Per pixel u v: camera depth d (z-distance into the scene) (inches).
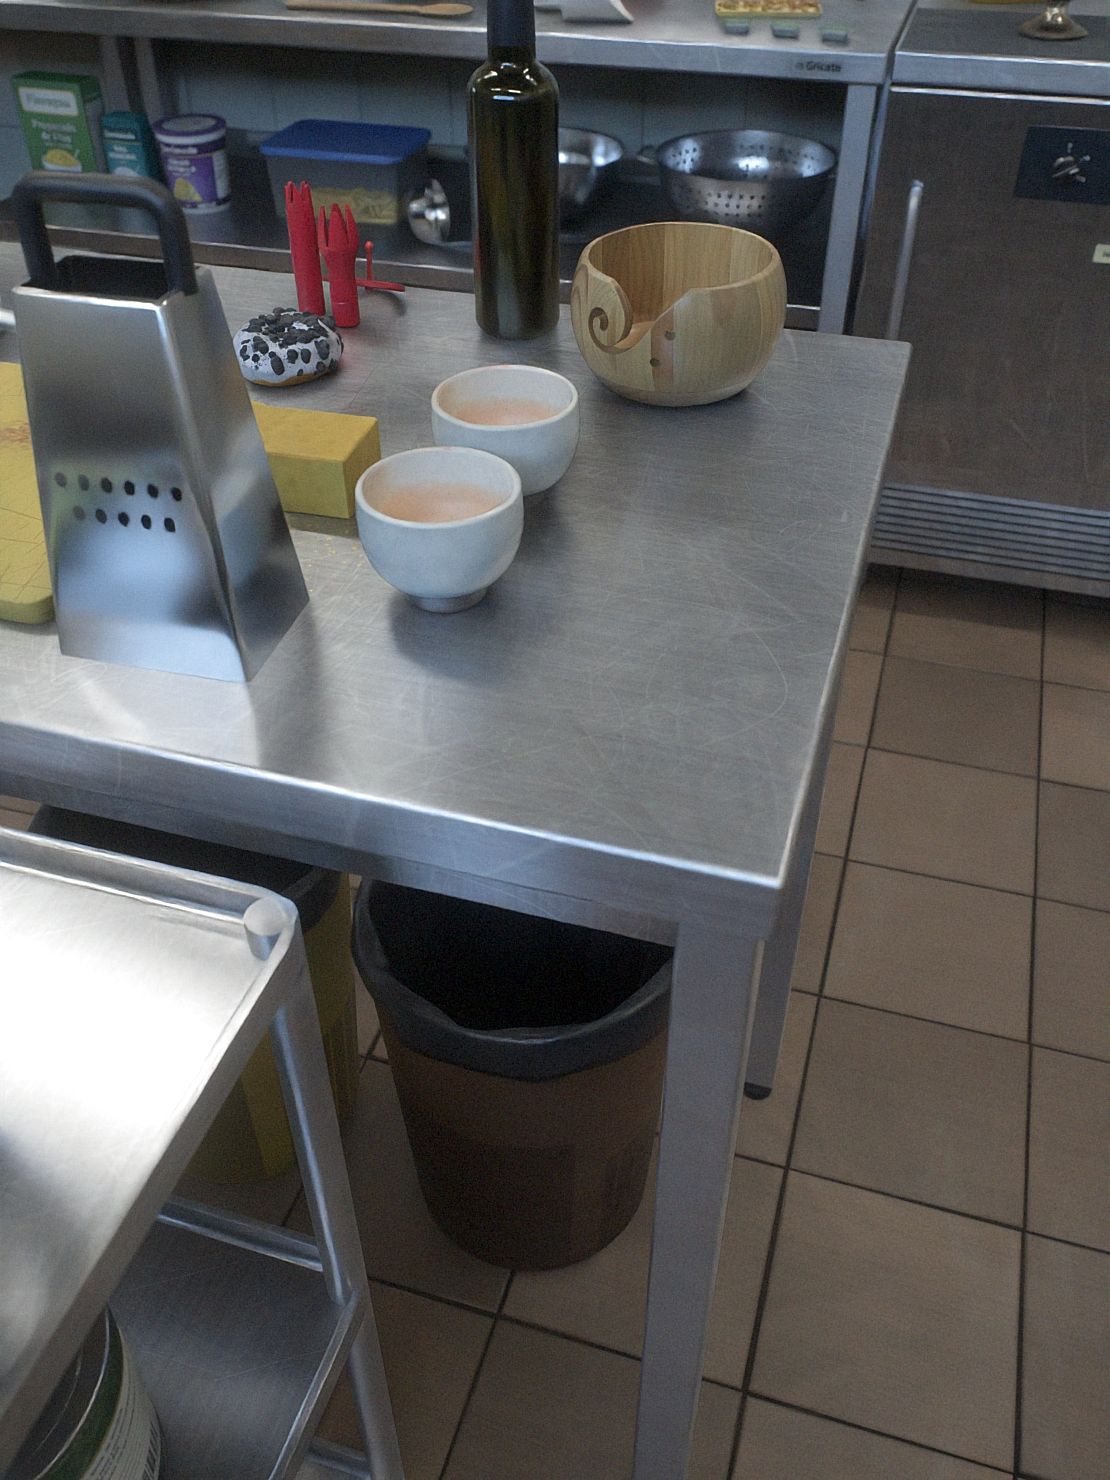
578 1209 50.68
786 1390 49.90
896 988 65.03
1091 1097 59.98
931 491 83.91
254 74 108.51
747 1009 25.20
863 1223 55.22
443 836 23.56
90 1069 21.81
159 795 25.30
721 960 24.52
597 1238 53.25
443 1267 53.86
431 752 24.46
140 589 25.50
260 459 25.81
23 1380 17.19
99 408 23.48
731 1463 47.98
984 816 74.67
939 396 79.27
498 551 26.66
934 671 85.43
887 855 72.30
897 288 74.22
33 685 26.17
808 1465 47.80
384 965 45.10
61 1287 18.87
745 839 22.59
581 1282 53.28
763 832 22.72
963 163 71.04
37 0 80.81
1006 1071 61.11
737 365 34.26
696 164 89.84
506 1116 45.40
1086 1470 47.60
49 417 23.85
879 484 32.47
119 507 24.56
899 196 73.04
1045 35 69.65
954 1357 50.82
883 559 88.00
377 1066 61.61
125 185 21.73
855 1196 56.19
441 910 51.69
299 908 47.33
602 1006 54.72
